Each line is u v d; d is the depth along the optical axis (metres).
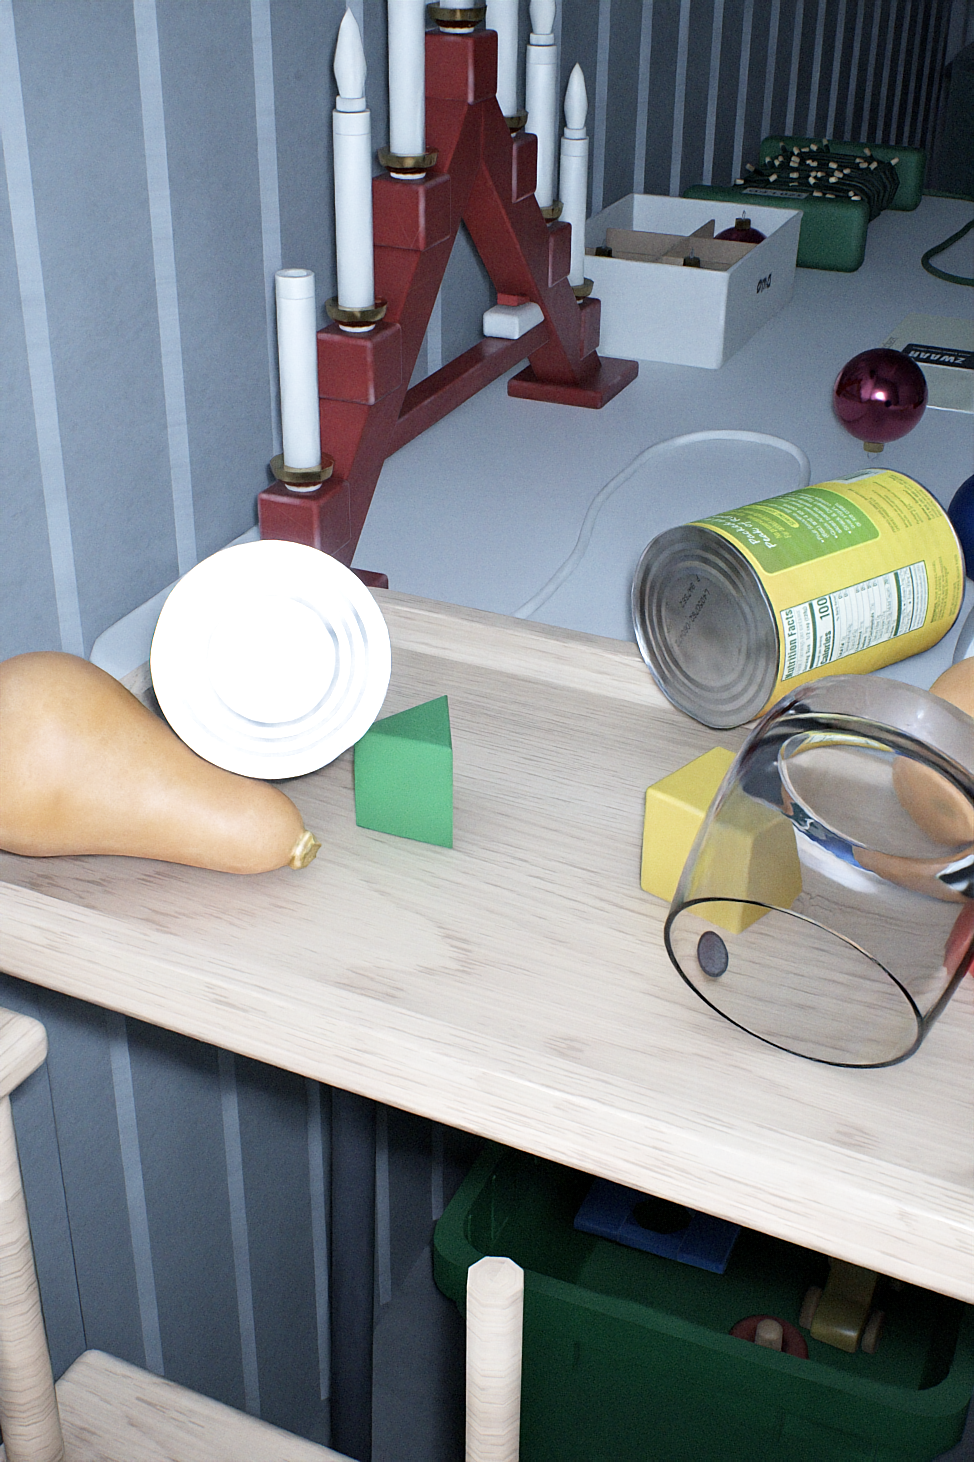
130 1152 0.954
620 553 0.898
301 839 0.583
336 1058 0.504
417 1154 1.404
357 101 0.776
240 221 0.875
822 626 0.621
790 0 1.766
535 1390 1.223
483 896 0.580
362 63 0.770
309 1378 1.280
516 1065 0.481
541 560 0.889
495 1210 1.262
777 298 1.281
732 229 1.281
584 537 0.901
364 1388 1.077
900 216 1.576
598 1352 1.166
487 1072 0.480
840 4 1.964
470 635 0.730
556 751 0.666
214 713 0.560
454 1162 1.478
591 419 1.080
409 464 1.007
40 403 0.750
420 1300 1.423
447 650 0.736
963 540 0.810
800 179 1.470
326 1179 1.218
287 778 0.645
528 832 0.615
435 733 0.595
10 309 0.722
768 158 1.526
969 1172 0.470
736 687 0.633
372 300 0.821
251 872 0.583
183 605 0.556
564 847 0.607
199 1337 1.090
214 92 0.831
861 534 0.638
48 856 0.598
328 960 0.548
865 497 0.653
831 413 1.096
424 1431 1.312
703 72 1.542
